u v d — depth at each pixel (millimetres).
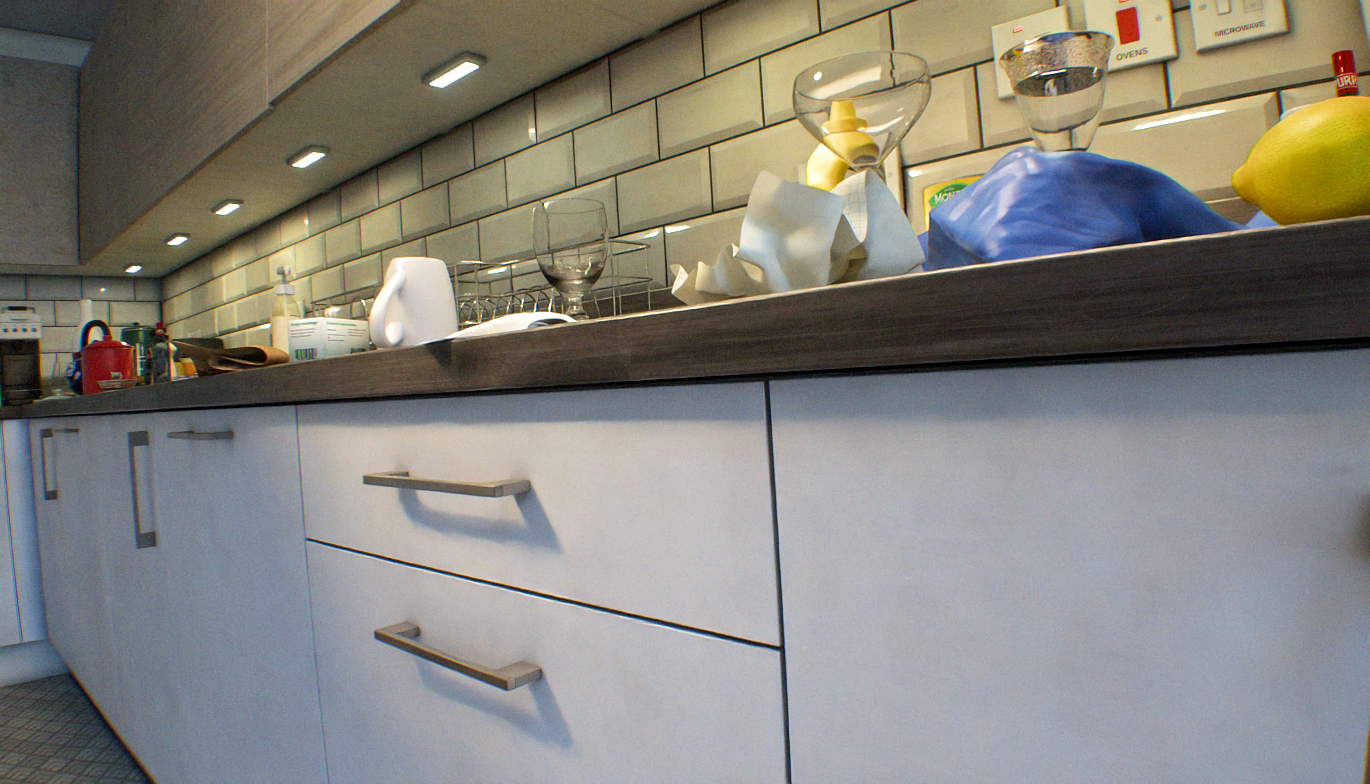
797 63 1072
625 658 491
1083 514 307
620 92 1306
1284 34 690
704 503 441
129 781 1698
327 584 785
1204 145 749
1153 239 419
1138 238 404
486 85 1418
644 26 1219
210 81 1604
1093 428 303
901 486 360
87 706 2152
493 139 1551
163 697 1300
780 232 408
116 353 1809
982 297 309
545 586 542
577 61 1339
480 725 606
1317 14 668
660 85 1245
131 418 1331
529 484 549
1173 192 398
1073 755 310
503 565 575
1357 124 247
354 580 742
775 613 411
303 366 746
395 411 673
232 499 971
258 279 2424
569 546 523
